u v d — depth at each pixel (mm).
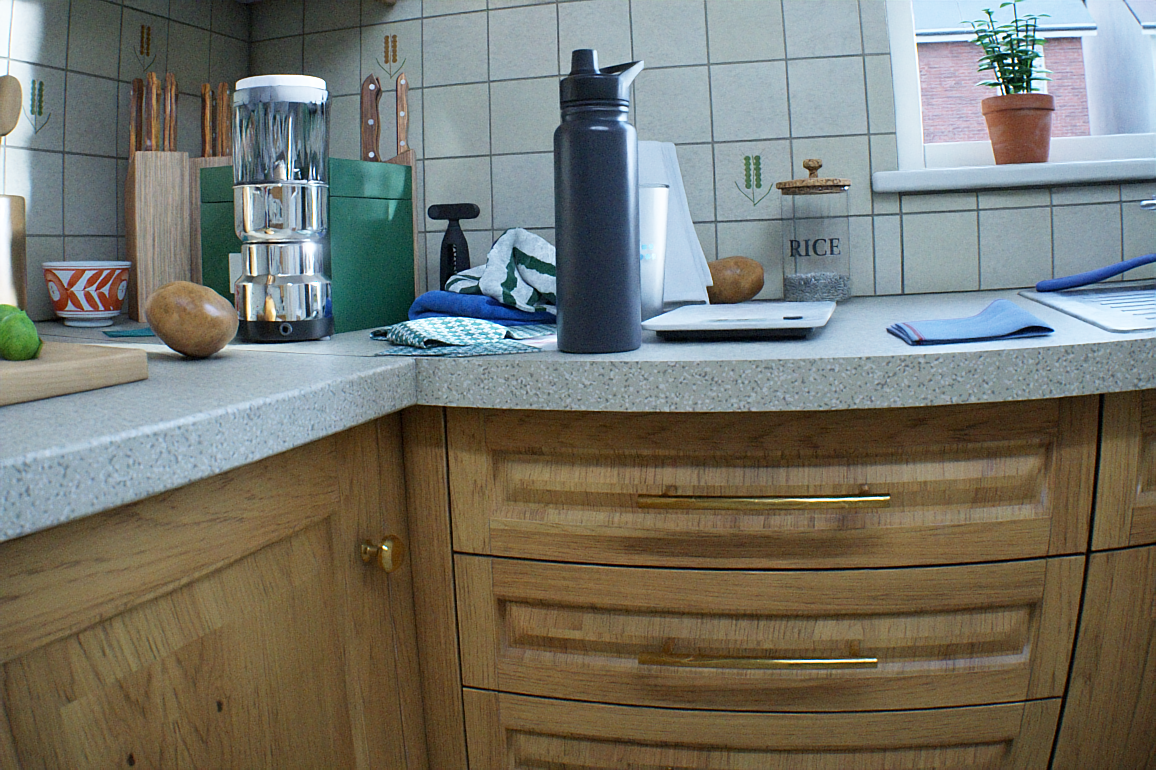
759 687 724
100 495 423
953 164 1386
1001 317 751
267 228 905
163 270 1144
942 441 693
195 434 506
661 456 767
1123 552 635
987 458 687
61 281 1010
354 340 937
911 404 668
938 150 1394
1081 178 1153
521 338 916
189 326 730
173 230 1156
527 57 1427
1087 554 653
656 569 759
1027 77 1229
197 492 554
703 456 756
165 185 1154
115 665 455
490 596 802
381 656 757
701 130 1343
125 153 1271
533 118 1420
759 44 1323
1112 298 956
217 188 1080
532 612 796
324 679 667
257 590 606
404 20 1495
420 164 1472
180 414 508
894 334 804
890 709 692
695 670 744
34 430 432
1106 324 692
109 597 460
